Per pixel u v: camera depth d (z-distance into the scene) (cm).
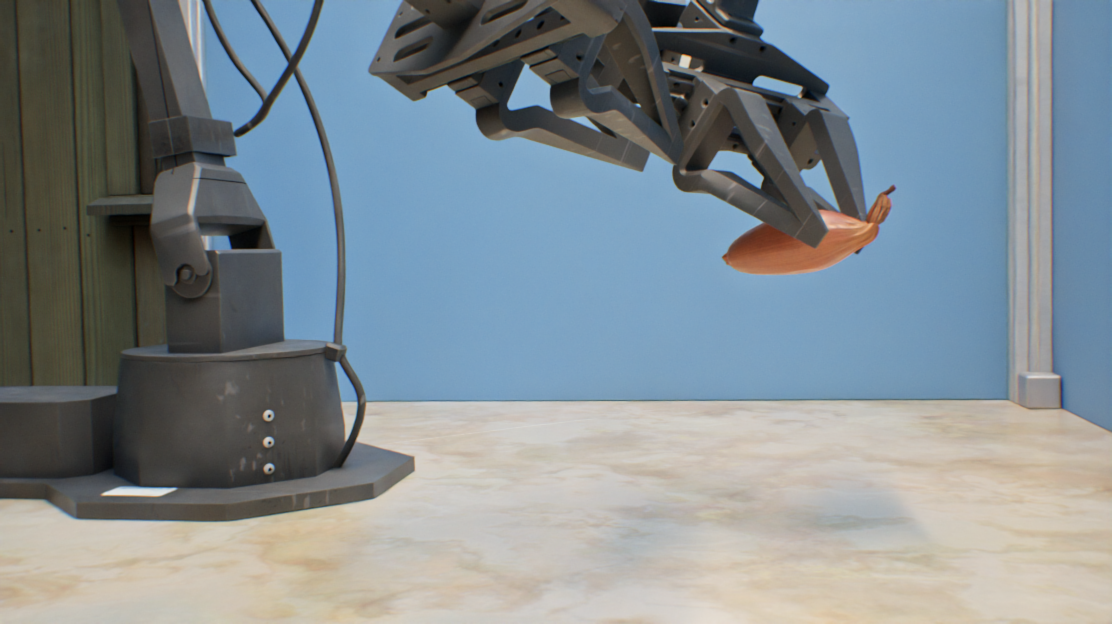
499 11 45.1
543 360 108.1
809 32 103.1
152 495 64.2
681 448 81.2
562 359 107.8
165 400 66.1
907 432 85.9
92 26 242.4
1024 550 52.6
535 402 107.4
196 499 63.0
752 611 44.7
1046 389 95.9
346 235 110.3
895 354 103.4
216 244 112.2
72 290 246.1
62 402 69.8
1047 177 97.9
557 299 107.6
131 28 70.0
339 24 109.3
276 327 74.8
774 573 49.8
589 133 52.5
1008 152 100.4
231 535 58.8
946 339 102.7
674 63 60.7
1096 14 85.8
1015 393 99.3
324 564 52.9
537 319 108.0
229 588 49.4
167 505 62.2
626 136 49.9
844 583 48.1
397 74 50.4
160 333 243.5
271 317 74.1
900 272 103.0
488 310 108.6
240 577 51.0
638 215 106.1
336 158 110.0
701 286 105.6
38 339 247.9
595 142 52.6
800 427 89.3
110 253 244.4
